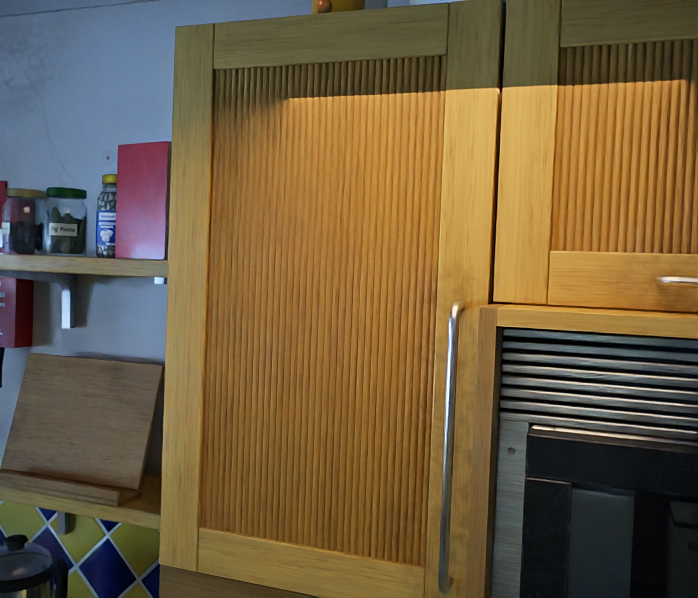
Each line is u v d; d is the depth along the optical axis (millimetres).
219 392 883
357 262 820
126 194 1090
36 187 1378
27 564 1251
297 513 852
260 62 852
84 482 1209
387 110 806
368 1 885
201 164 881
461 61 772
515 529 725
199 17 1252
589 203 735
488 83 763
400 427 807
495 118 762
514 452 723
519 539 724
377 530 819
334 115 826
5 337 1352
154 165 1059
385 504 816
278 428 857
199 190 882
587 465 668
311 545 846
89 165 1336
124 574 1318
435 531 792
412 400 803
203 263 883
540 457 682
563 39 737
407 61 796
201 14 1251
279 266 853
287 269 851
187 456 895
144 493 1196
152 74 1287
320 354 837
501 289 763
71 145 1349
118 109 1312
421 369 799
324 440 838
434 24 782
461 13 771
